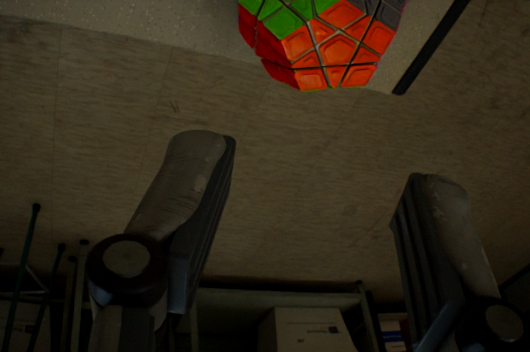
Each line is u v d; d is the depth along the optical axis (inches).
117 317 2.25
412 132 65.43
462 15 50.77
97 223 72.50
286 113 59.46
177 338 100.26
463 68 57.14
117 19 9.72
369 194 75.90
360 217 80.99
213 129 59.94
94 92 52.64
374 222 82.98
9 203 65.92
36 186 63.80
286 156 65.87
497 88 60.65
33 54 47.32
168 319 101.30
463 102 61.98
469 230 3.29
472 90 60.39
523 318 2.58
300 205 75.64
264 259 88.02
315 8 7.22
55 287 87.64
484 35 53.34
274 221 78.28
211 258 85.24
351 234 85.12
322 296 95.22
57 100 52.67
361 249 90.22
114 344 2.11
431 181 3.66
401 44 11.25
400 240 3.73
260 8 7.82
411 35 11.07
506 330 2.46
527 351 2.39
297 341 90.97
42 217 69.56
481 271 2.93
